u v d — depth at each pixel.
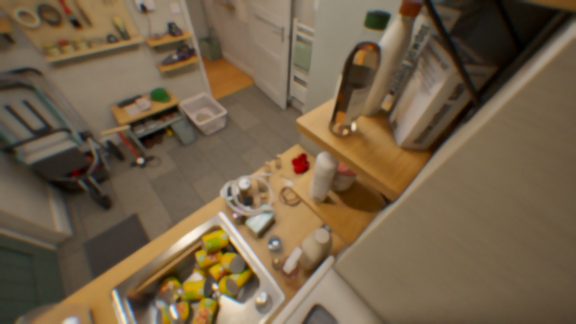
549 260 0.190
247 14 2.679
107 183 2.072
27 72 1.627
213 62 3.803
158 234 1.779
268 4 2.225
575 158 0.145
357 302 0.591
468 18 0.381
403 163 0.378
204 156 2.361
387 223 0.335
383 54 0.361
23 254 1.380
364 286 0.536
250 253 0.887
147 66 2.164
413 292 0.382
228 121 2.771
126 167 2.208
